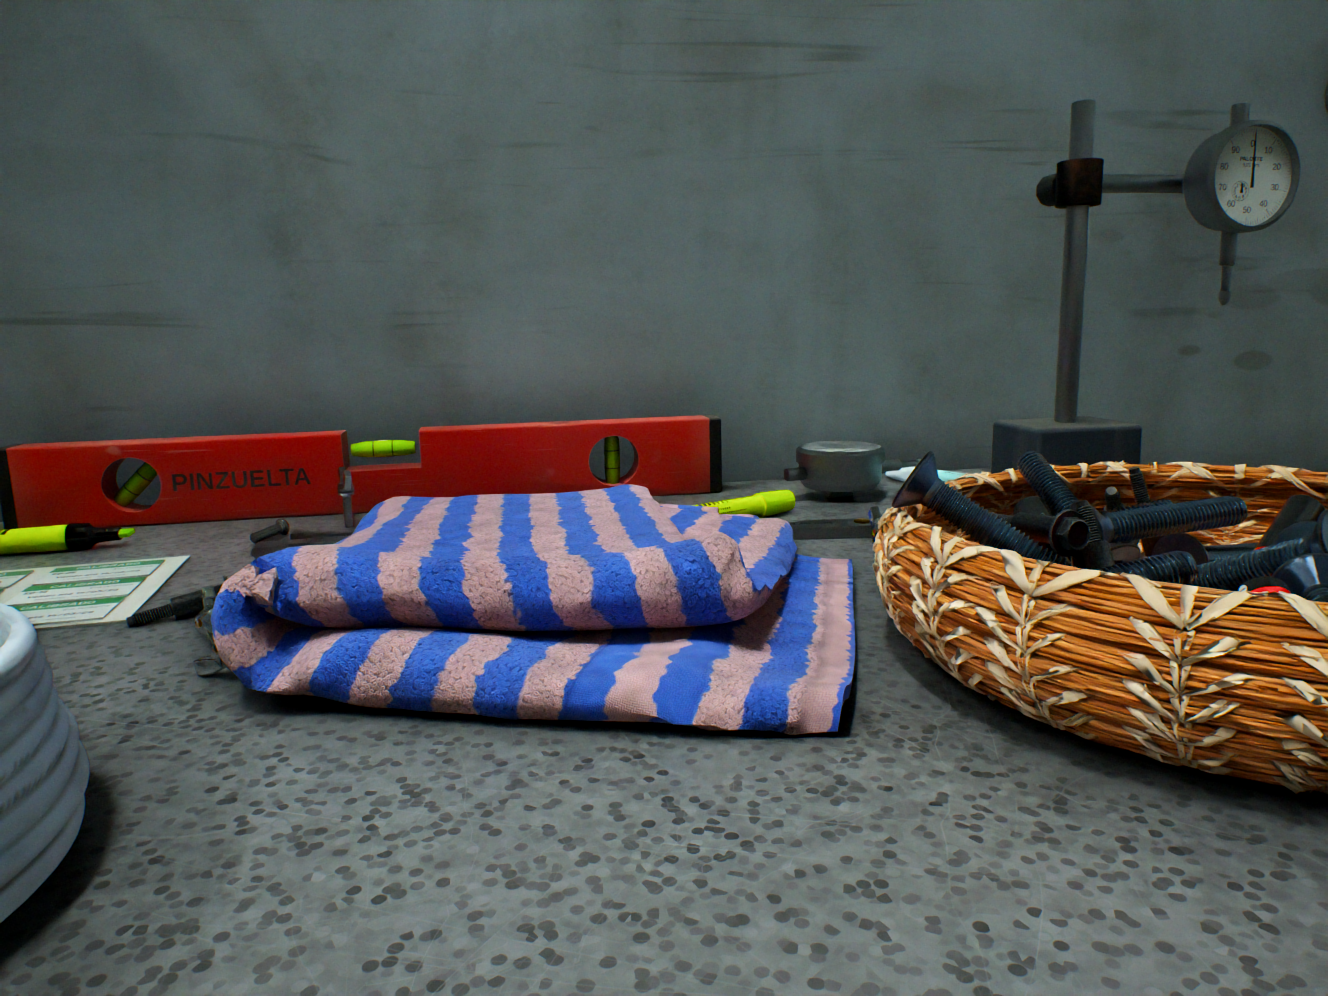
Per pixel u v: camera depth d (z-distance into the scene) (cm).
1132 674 22.0
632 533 37.2
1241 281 71.9
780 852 20.4
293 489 57.3
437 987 16.5
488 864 20.2
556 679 26.6
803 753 24.9
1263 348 73.3
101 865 20.5
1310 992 15.9
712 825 21.5
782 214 64.4
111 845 21.3
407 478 58.5
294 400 60.8
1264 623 20.5
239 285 58.9
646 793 23.0
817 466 57.5
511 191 60.9
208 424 60.1
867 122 64.4
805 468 58.6
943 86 64.9
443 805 22.7
